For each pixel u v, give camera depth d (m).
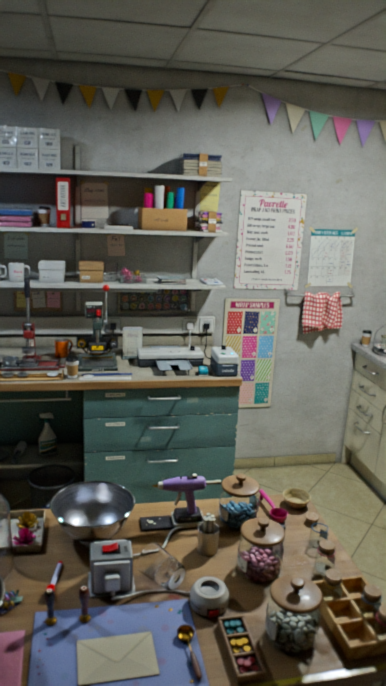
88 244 3.111
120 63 2.846
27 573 1.323
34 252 3.067
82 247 3.110
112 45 2.479
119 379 2.723
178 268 3.250
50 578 1.311
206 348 3.332
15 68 2.783
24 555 1.389
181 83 2.960
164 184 3.097
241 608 1.245
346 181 3.294
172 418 2.827
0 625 1.155
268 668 1.081
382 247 3.461
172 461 2.852
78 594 1.264
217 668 1.077
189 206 3.159
